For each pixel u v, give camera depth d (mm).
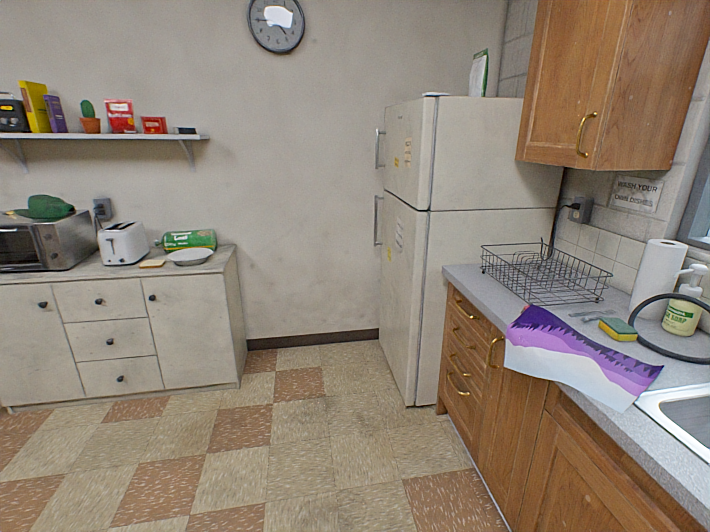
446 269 1674
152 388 2081
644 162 1221
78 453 1765
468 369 1597
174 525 1449
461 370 1664
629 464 813
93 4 1781
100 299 1831
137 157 2044
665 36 1086
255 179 2201
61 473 1662
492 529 1447
